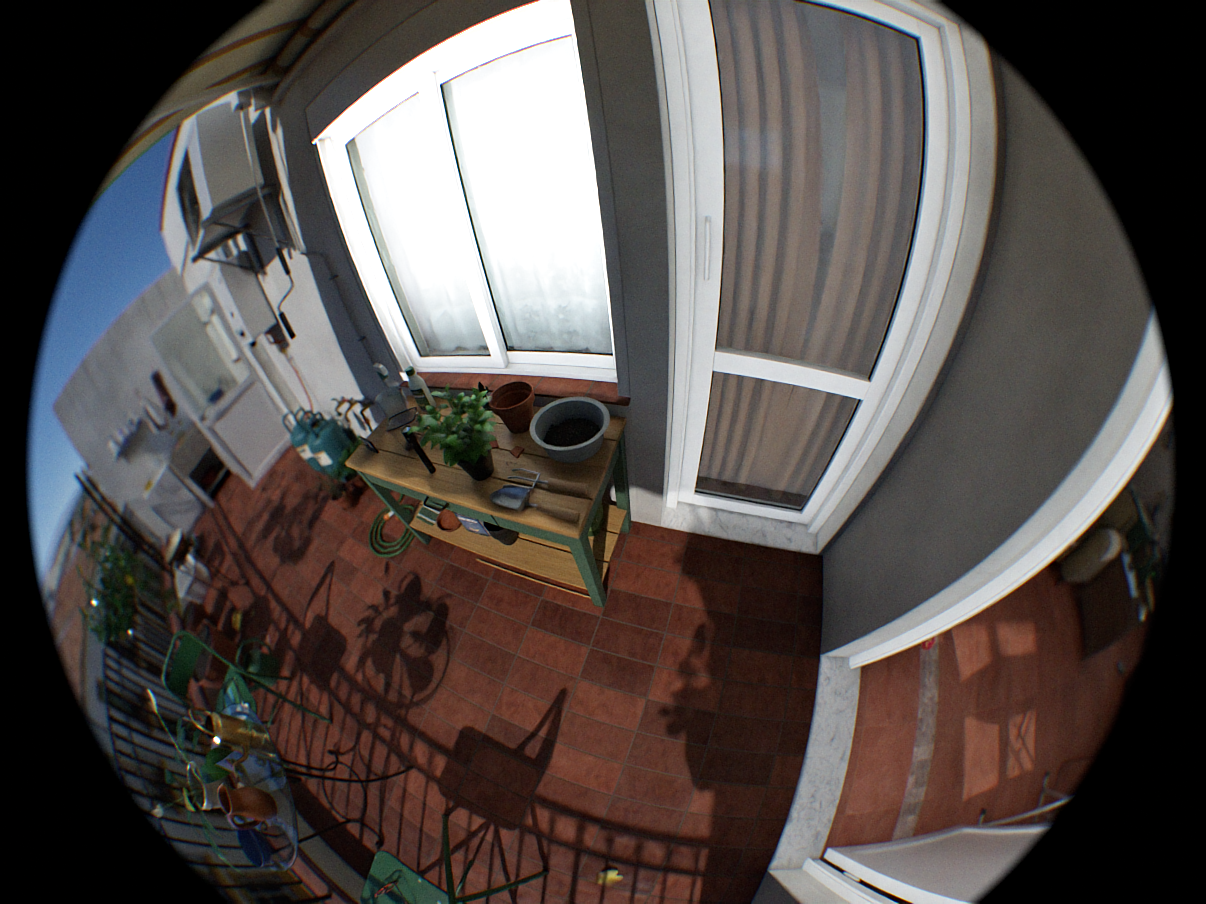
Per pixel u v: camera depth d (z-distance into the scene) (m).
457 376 1.286
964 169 0.202
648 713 1.010
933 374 0.588
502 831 0.687
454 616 1.338
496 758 0.910
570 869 0.572
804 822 0.567
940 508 0.554
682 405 1.137
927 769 0.491
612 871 0.556
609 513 1.405
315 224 0.750
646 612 1.290
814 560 1.318
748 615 1.214
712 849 0.583
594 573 1.069
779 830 0.575
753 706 0.960
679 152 0.534
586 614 1.312
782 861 0.464
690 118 0.455
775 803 0.665
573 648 1.217
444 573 1.493
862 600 0.860
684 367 1.018
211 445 2.070
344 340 1.253
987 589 0.390
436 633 1.282
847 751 0.722
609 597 1.353
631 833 0.679
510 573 1.472
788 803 0.649
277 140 0.393
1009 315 0.268
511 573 1.471
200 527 1.903
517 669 1.168
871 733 0.734
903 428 0.755
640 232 0.640
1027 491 0.254
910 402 0.717
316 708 0.958
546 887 0.504
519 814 0.746
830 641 0.991
